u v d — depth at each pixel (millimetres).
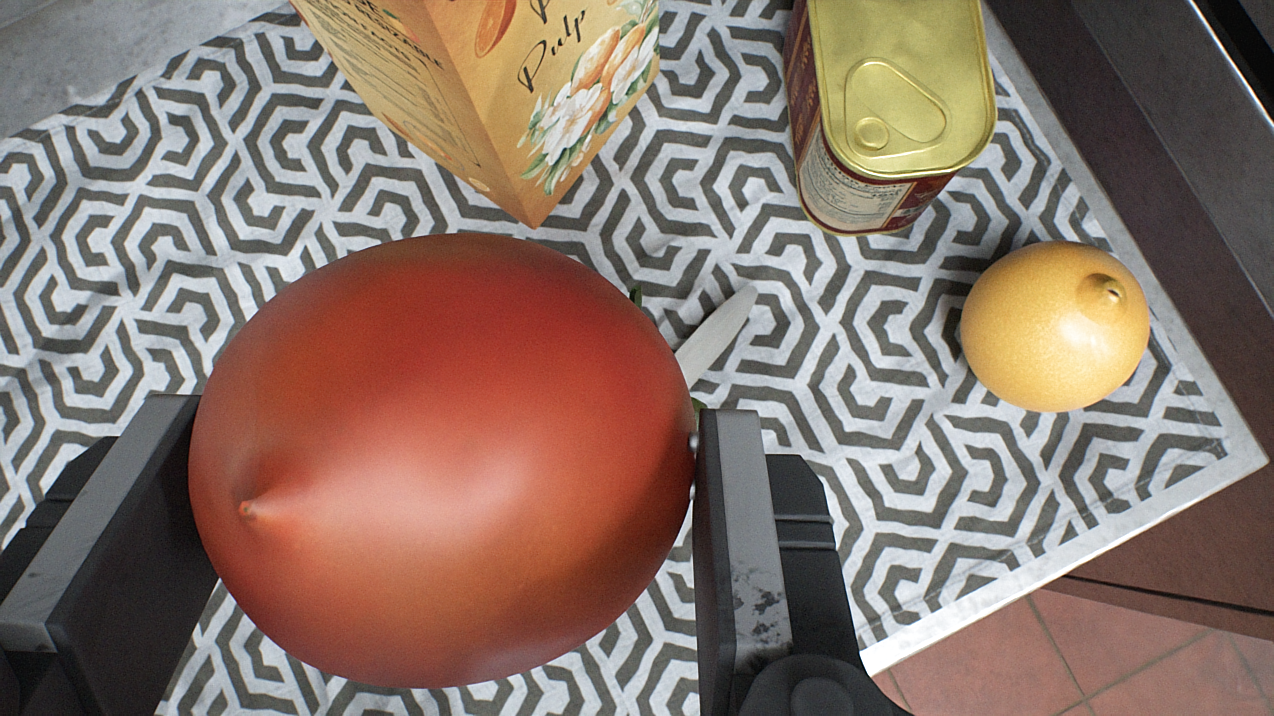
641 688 374
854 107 322
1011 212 398
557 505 97
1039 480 380
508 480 93
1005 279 337
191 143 419
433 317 97
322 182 413
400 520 90
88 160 420
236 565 94
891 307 394
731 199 404
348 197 411
